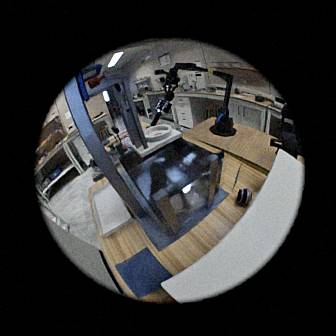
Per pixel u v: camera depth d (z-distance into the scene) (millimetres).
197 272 85
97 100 2156
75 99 131
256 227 102
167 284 78
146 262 272
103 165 234
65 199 1699
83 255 597
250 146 617
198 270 86
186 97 1978
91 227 1206
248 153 575
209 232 318
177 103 2294
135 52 2484
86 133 180
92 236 1104
